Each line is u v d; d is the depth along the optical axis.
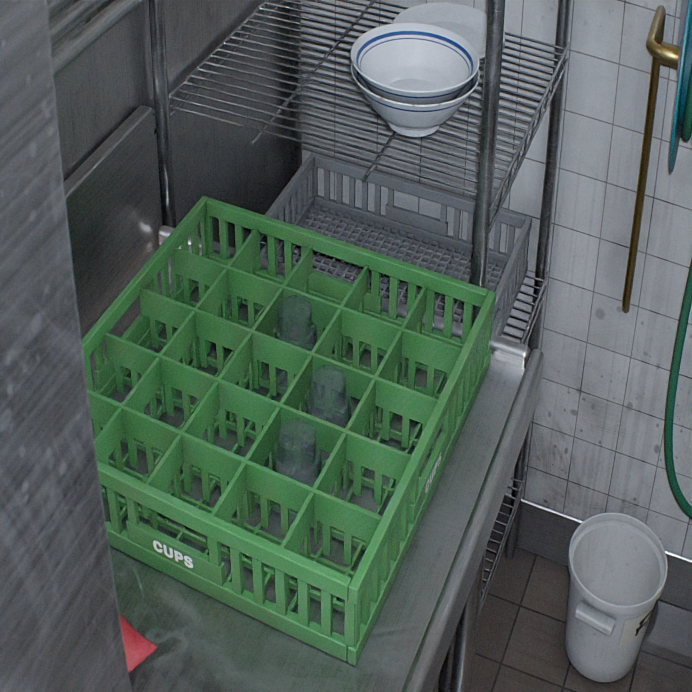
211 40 1.897
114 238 1.666
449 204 2.174
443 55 1.728
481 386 1.549
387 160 2.250
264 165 2.216
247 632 1.245
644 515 2.343
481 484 1.414
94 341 1.458
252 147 2.146
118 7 1.052
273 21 2.121
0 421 0.341
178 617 1.258
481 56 1.821
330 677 1.202
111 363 1.516
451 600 1.252
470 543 1.313
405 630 1.249
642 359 2.179
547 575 2.482
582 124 2.020
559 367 2.280
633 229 2.024
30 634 0.380
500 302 1.996
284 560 1.188
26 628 0.377
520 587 2.459
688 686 2.244
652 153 1.979
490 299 1.512
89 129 1.590
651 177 2.001
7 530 0.355
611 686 2.256
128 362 1.479
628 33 1.899
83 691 0.426
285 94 2.246
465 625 1.788
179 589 1.288
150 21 1.663
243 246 1.625
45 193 0.343
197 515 1.228
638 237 2.029
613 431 2.287
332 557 1.327
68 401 0.380
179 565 1.284
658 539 2.238
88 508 0.406
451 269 2.169
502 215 2.131
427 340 1.475
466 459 1.446
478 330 1.465
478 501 1.362
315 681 1.198
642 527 2.275
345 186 2.325
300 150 2.296
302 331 1.572
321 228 2.267
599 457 2.332
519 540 2.530
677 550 2.342
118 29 1.608
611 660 2.217
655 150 1.973
